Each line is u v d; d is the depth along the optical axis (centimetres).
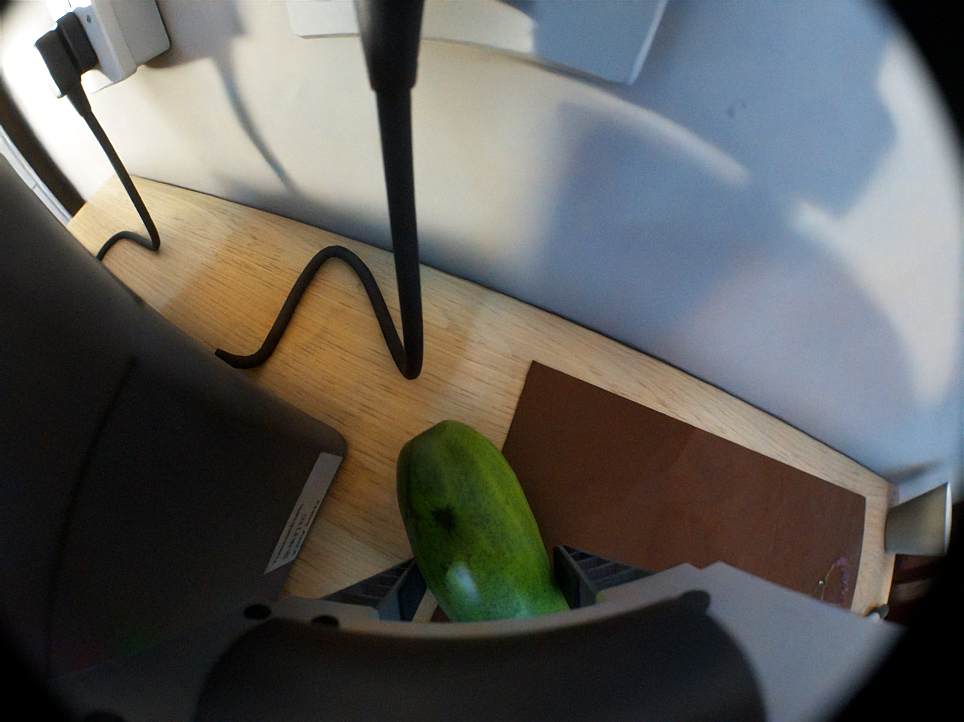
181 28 7.7
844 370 8.6
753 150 5.8
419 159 12.1
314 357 15.1
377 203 15.5
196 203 20.3
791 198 5.9
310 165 14.6
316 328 15.8
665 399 15.0
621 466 13.3
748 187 6.8
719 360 13.9
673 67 5.4
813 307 8.0
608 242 11.8
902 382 5.7
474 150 10.8
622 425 14.2
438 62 8.1
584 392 14.9
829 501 11.0
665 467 13.2
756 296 9.6
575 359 15.8
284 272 17.3
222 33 8.1
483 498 8.6
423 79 8.9
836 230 5.3
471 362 15.5
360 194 15.3
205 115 13.1
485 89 8.5
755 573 9.8
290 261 17.7
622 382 15.4
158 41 7.6
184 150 16.8
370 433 13.6
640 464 13.3
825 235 5.8
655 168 8.2
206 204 20.2
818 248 6.3
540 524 12.0
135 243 18.3
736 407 14.8
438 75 8.6
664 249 10.6
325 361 15.0
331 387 14.5
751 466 13.0
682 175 7.9
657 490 12.7
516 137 9.7
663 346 15.4
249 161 15.9
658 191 8.8
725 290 10.4
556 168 10.1
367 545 11.4
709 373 15.2
